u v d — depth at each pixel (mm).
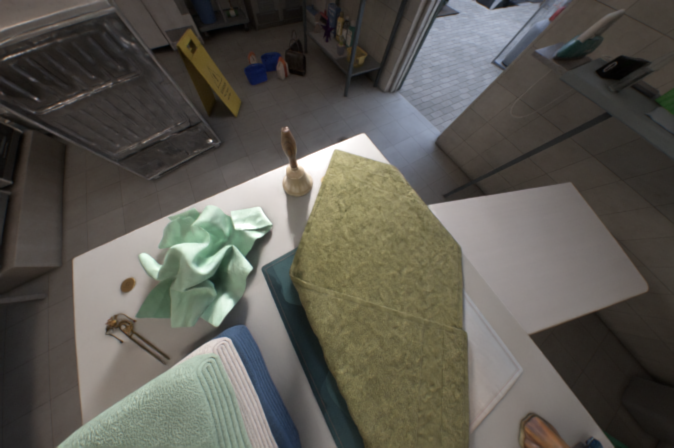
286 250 307
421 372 242
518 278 453
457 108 1813
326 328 247
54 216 1080
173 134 1123
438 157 1523
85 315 249
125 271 277
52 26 542
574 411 238
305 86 1800
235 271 259
